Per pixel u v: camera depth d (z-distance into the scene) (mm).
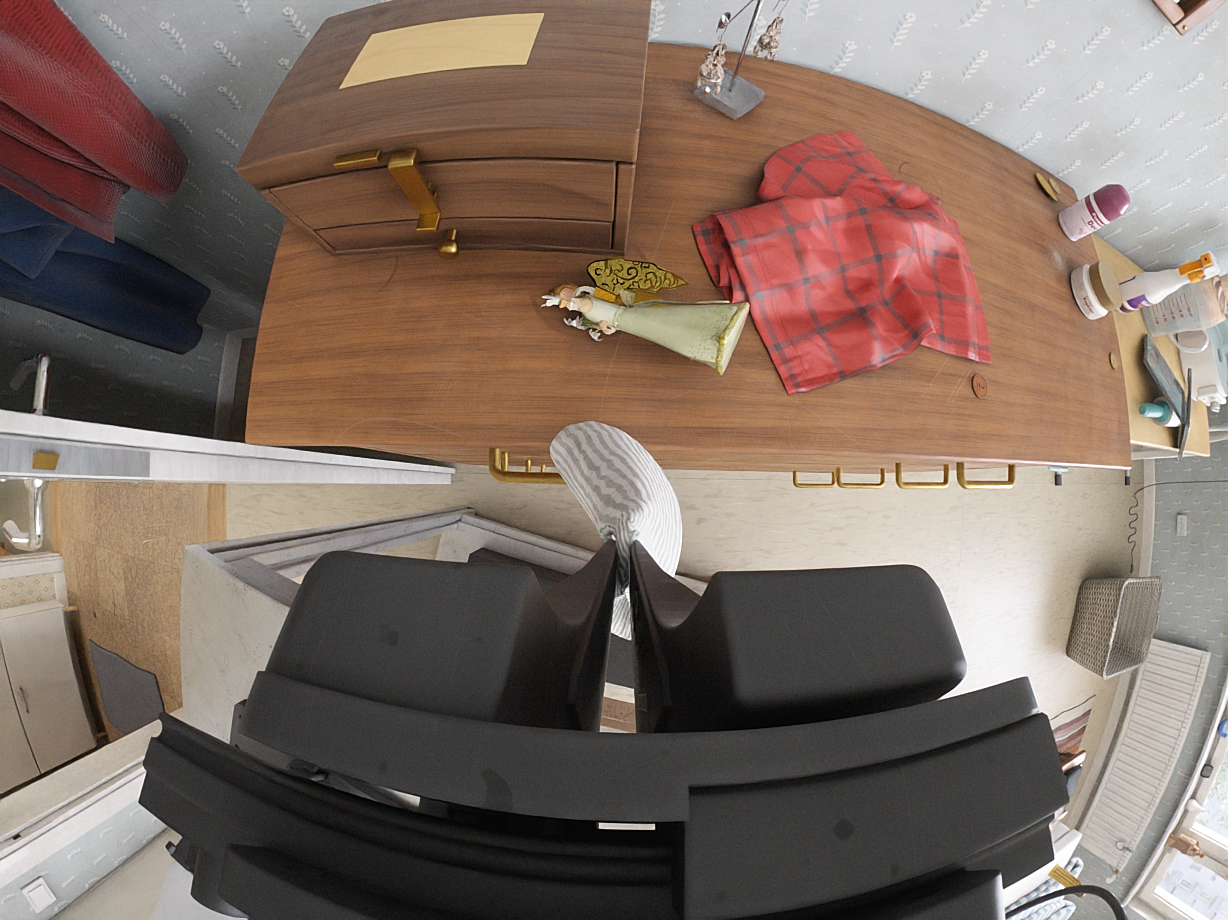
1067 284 318
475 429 297
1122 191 210
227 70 246
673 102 313
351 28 173
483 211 249
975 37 205
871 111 319
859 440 302
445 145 182
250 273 755
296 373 296
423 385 298
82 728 878
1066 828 676
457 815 54
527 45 172
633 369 301
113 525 1106
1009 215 319
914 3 200
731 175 310
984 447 305
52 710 728
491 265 302
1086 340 316
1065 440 309
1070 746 1138
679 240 306
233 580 264
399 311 300
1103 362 315
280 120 169
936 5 190
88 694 1051
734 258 289
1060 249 320
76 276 372
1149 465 1174
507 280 302
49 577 974
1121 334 384
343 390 296
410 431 296
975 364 308
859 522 1166
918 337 284
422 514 821
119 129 179
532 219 260
